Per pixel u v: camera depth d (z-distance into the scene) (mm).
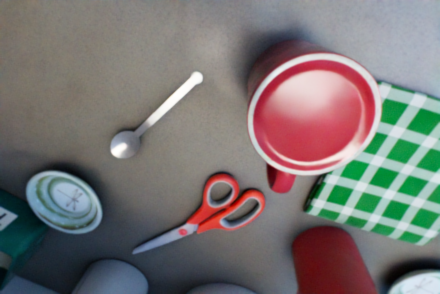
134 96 267
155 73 254
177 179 309
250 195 294
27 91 278
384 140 251
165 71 252
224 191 309
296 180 292
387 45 221
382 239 316
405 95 228
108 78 261
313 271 271
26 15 242
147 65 251
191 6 224
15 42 255
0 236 304
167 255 371
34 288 433
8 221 320
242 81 248
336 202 286
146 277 399
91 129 290
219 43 235
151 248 357
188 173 303
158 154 296
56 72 264
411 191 274
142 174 311
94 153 305
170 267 382
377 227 295
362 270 265
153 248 368
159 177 310
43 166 322
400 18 212
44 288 440
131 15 233
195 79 249
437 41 216
